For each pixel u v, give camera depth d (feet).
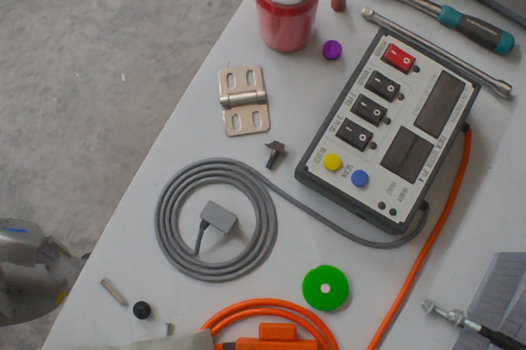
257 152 1.822
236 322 1.722
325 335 1.694
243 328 1.719
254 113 1.846
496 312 1.480
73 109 4.435
